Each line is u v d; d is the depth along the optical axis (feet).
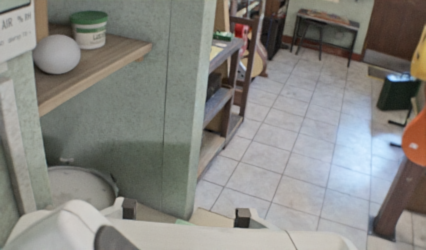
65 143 3.274
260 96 11.472
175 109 2.650
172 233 0.686
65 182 2.779
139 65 2.593
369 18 14.675
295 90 12.168
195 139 2.792
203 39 2.358
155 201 3.164
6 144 1.006
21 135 1.090
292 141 9.443
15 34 0.872
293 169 8.421
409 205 7.413
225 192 7.521
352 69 14.715
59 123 3.185
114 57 2.175
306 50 16.025
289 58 14.813
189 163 2.832
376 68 15.251
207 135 8.642
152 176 3.039
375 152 9.413
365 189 8.024
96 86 2.827
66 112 3.087
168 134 2.776
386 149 9.604
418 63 5.154
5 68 0.947
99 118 2.968
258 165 8.421
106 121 2.953
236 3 9.158
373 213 7.348
